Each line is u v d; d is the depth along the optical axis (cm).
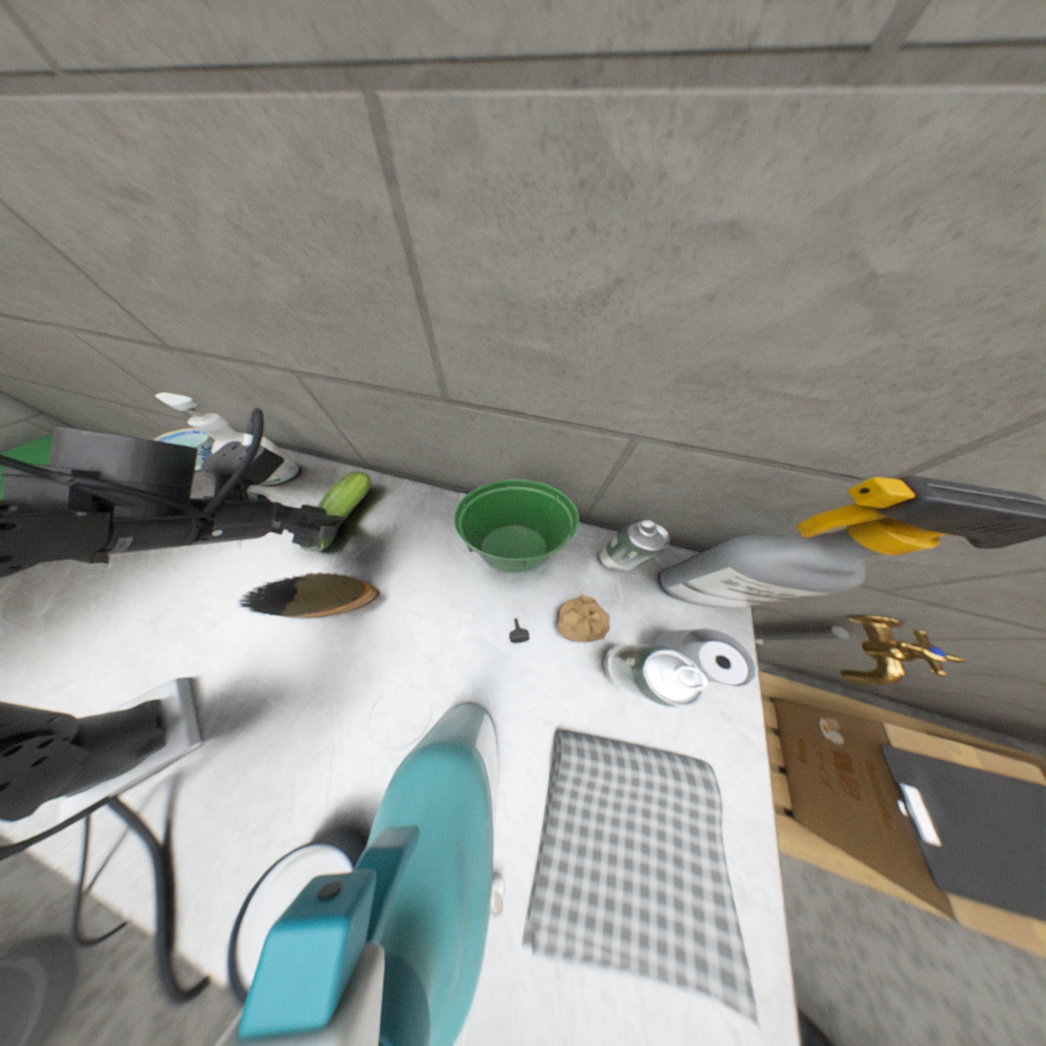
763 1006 17.4
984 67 8.8
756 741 25.9
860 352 15.8
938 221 11.4
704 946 18.2
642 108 11.1
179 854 20.6
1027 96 9.0
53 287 31.9
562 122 12.0
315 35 11.9
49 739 17.3
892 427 18.7
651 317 17.3
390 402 32.1
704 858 20.6
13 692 26.5
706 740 25.9
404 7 10.8
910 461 20.4
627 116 11.4
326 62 12.4
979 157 10.0
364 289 21.2
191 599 32.8
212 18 12.3
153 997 54.0
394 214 16.6
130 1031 51.8
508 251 16.5
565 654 30.2
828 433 20.3
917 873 48.9
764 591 25.5
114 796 20.8
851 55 9.2
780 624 58.5
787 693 86.4
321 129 14.3
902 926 62.1
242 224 19.6
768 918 19.6
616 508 37.7
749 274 14.4
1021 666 43.2
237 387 39.3
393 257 18.6
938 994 56.9
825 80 9.6
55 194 21.8
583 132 12.1
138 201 20.4
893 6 8.4
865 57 9.2
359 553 37.6
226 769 23.6
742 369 18.3
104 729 20.9
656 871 20.4
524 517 39.0
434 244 17.3
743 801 23.3
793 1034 16.9
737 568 24.2
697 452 25.4
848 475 22.9
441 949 9.4
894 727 59.6
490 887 12.8
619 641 31.3
